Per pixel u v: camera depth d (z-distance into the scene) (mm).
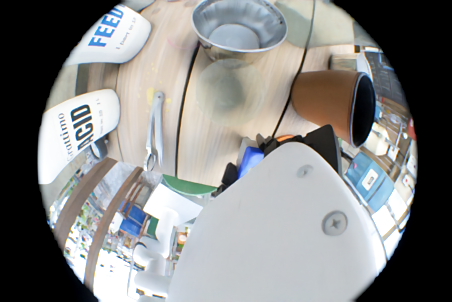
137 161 180
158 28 52
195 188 466
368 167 563
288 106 137
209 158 185
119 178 1360
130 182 521
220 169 200
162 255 317
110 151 160
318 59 82
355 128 69
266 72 111
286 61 97
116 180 1392
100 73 58
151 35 57
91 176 169
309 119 117
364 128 55
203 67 106
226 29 70
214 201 74
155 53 80
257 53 57
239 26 66
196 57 96
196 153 179
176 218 654
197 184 489
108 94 79
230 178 119
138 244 281
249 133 163
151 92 114
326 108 70
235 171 136
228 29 70
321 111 79
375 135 432
